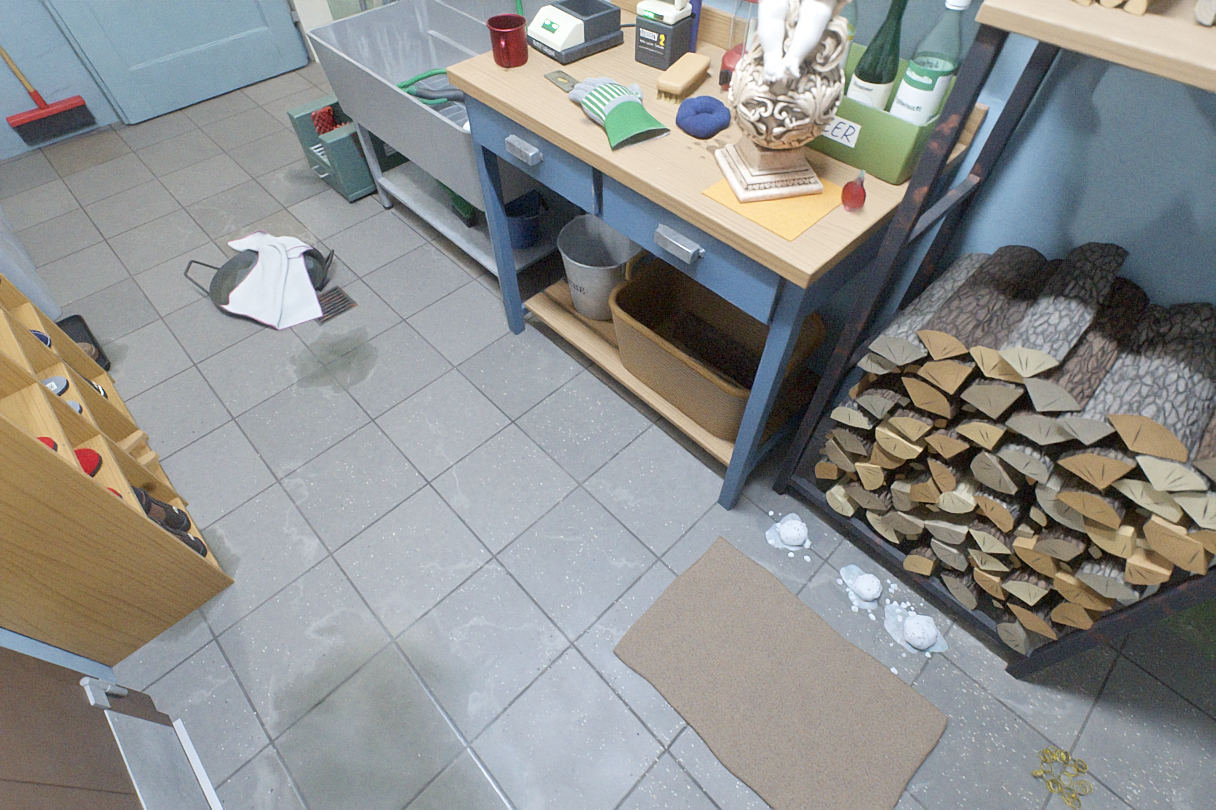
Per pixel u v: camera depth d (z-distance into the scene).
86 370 1.795
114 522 1.152
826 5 0.785
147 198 2.478
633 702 1.312
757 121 0.912
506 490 1.635
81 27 2.516
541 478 1.657
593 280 1.702
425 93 1.758
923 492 1.217
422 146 1.767
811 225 0.968
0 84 2.528
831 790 1.207
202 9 2.768
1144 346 0.960
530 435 1.745
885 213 0.992
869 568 1.495
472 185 1.677
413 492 1.632
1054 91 0.990
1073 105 0.982
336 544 1.541
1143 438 0.846
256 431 1.759
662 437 1.738
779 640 1.385
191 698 1.322
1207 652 1.369
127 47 2.661
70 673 1.119
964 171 1.161
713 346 1.707
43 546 1.080
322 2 3.096
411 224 2.361
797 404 1.659
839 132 1.050
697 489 1.634
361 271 2.191
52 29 2.542
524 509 1.599
